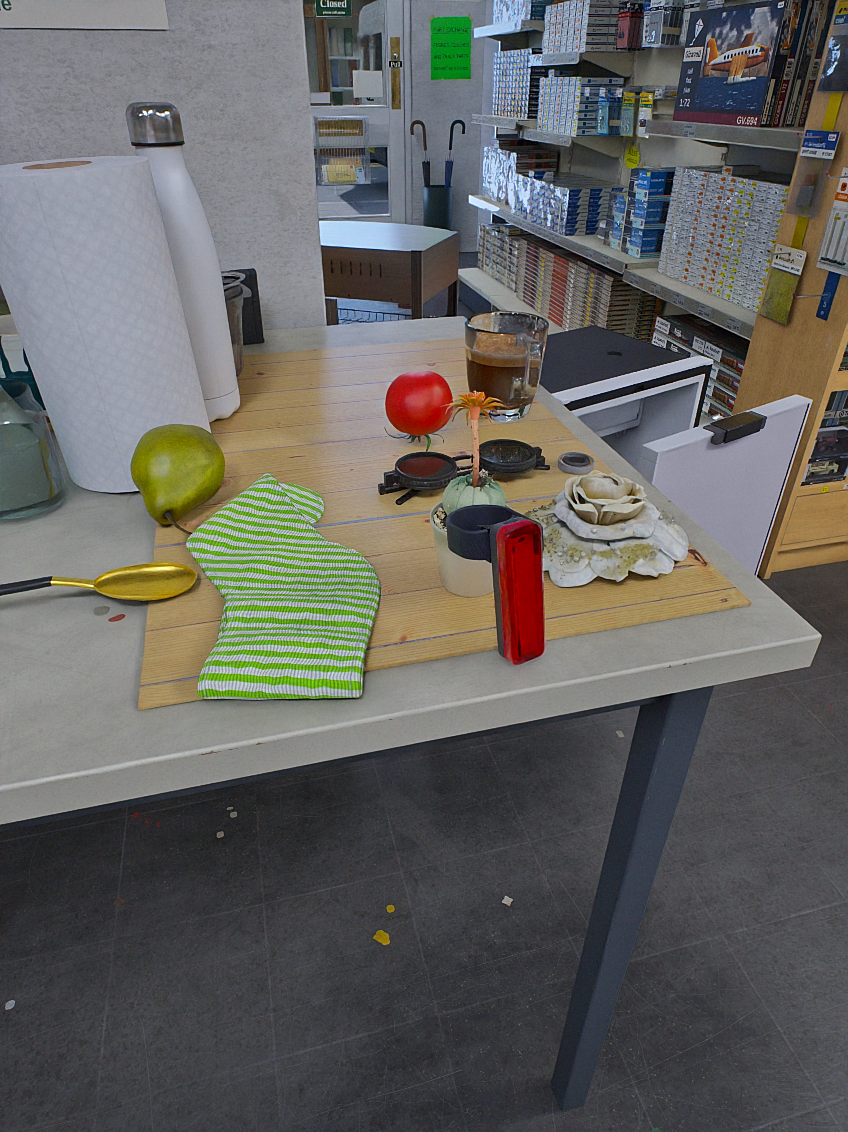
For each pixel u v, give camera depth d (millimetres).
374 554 507
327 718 380
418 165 5097
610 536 470
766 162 2181
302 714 383
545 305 3286
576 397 1377
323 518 549
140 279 518
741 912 1120
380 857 1202
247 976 1042
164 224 600
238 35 806
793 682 1549
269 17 805
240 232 915
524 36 3618
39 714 383
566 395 1382
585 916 1116
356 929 1099
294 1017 996
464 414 720
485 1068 944
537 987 1028
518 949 1073
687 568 491
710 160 2426
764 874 1174
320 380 804
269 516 534
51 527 545
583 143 2886
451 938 1087
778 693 1521
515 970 1048
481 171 5219
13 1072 942
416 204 5233
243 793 1311
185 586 470
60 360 525
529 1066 946
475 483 437
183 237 608
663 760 536
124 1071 942
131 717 381
